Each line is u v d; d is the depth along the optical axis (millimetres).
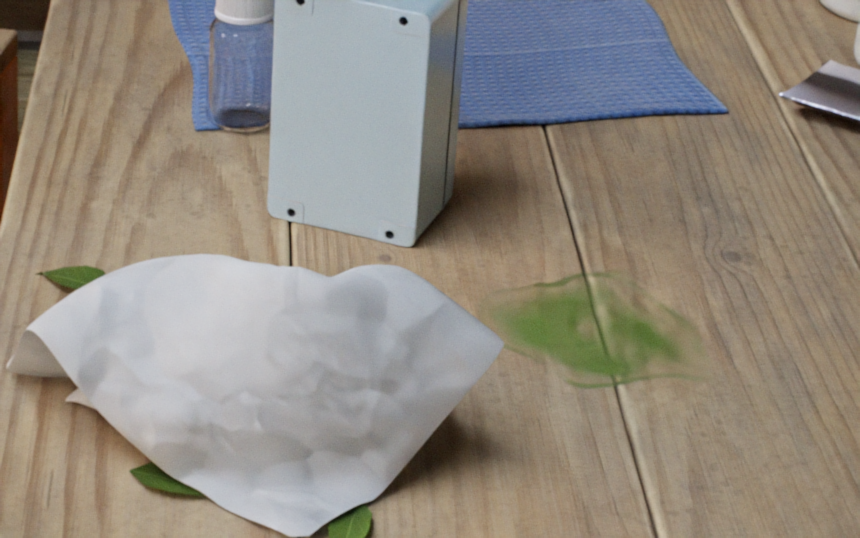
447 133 1092
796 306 1060
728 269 1089
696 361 1006
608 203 1145
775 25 1391
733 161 1203
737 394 983
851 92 1250
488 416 951
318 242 1082
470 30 1340
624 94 1268
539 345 1007
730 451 940
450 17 1052
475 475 909
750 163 1202
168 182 1129
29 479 882
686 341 1022
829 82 1257
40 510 864
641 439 943
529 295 1049
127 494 878
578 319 1032
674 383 987
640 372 994
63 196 1106
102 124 1185
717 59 1333
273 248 1073
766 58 1340
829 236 1130
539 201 1141
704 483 916
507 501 894
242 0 1148
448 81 1073
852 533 891
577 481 911
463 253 1083
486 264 1075
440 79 1060
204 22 1318
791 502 908
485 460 920
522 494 899
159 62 1265
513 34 1340
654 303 1052
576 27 1358
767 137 1235
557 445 934
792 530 890
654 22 1373
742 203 1157
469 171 1167
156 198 1112
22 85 2818
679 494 908
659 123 1241
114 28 1306
